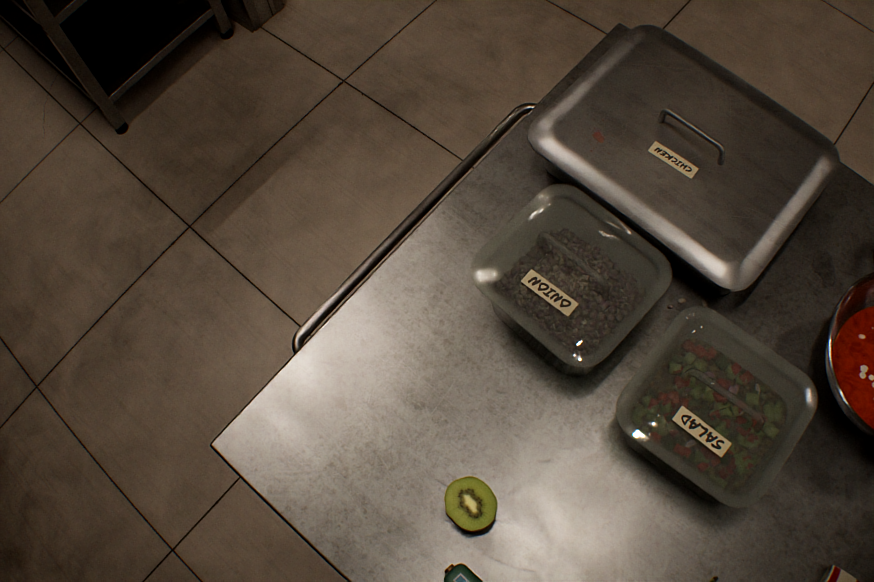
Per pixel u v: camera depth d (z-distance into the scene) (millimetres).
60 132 2246
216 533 1709
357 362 908
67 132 2242
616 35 1070
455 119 2102
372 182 2046
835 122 1994
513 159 999
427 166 2049
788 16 2162
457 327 914
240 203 2061
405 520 829
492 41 2205
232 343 1898
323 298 1924
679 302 896
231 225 2036
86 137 2223
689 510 802
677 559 782
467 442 858
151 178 2129
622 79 951
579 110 937
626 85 947
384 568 809
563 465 837
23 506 1770
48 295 2010
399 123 2115
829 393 835
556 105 947
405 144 2084
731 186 876
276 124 2157
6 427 1862
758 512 791
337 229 1999
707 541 786
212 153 2140
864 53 2085
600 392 866
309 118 2153
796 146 890
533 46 2184
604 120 928
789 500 792
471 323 914
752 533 783
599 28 2192
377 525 829
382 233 1981
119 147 2190
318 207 2031
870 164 1931
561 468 836
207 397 1847
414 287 940
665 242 859
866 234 909
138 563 1692
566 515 814
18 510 1767
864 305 837
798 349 860
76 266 2038
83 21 2226
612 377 871
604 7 2225
